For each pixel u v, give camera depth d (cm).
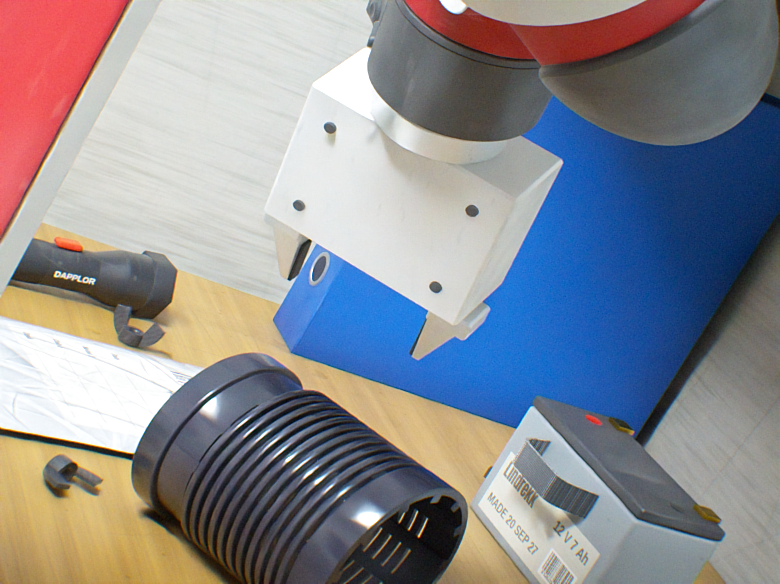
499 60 88.7
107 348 134.6
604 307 158.9
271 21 158.5
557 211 154.7
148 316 145.7
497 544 135.9
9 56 44.3
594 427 136.8
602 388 161.6
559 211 154.7
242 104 160.5
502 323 157.2
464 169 94.1
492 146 94.3
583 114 77.1
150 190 161.3
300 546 106.5
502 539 135.6
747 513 151.3
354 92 96.2
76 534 109.5
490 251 95.6
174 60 157.7
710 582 147.8
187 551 113.7
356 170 97.2
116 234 162.0
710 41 72.2
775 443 151.7
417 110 91.4
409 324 155.3
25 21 44.1
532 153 96.4
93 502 114.1
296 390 112.8
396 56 91.0
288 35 159.2
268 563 107.4
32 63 43.9
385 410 151.2
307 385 148.6
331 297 152.8
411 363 156.6
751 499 151.6
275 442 109.3
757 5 73.5
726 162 156.6
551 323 158.3
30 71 43.9
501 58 88.7
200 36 157.5
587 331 159.3
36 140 43.8
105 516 113.1
